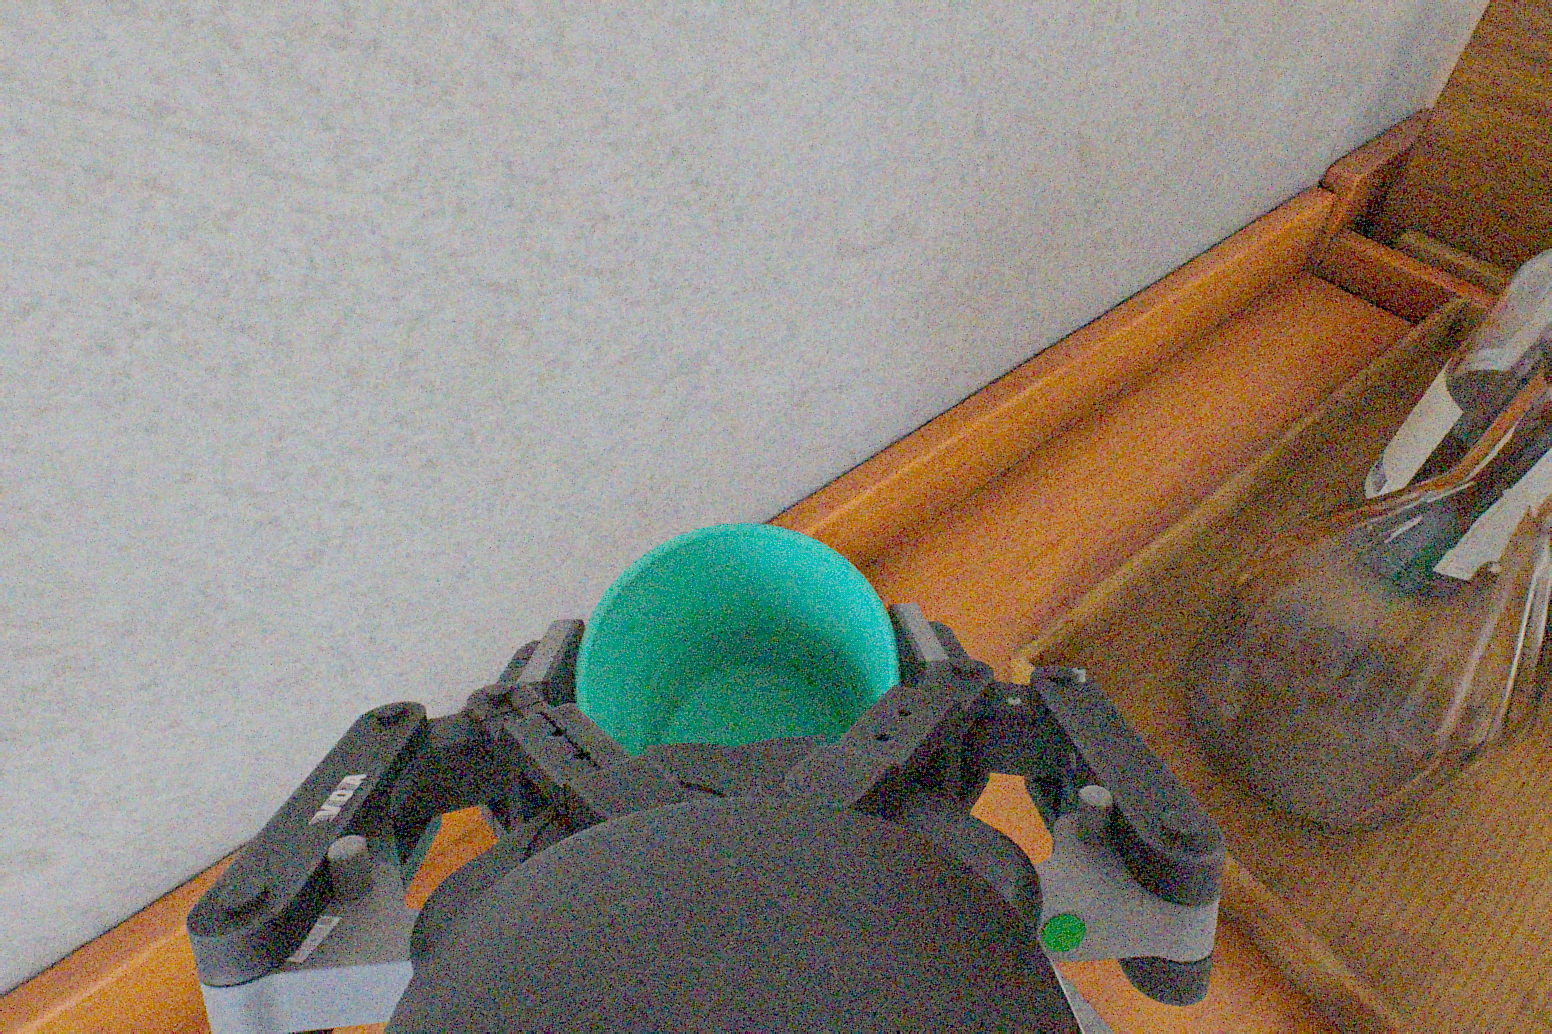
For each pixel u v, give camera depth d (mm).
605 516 357
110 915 318
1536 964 337
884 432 457
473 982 64
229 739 302
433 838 149
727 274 316
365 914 108
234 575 263
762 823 75
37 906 293
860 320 384
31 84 166
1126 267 517
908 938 65
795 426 403
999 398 485
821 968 59
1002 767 159
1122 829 117
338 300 231
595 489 343
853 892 68
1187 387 579
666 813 77
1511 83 534
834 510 437
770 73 273
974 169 368
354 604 300
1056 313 496
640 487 360
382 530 288
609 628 197
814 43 277
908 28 297
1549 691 413
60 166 177
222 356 221
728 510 411
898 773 120
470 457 293
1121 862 116
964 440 473
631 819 77
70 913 305
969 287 422
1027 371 499
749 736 272
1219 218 558
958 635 460
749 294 330
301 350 233
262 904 100
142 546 238
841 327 378
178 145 187
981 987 64
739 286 324
